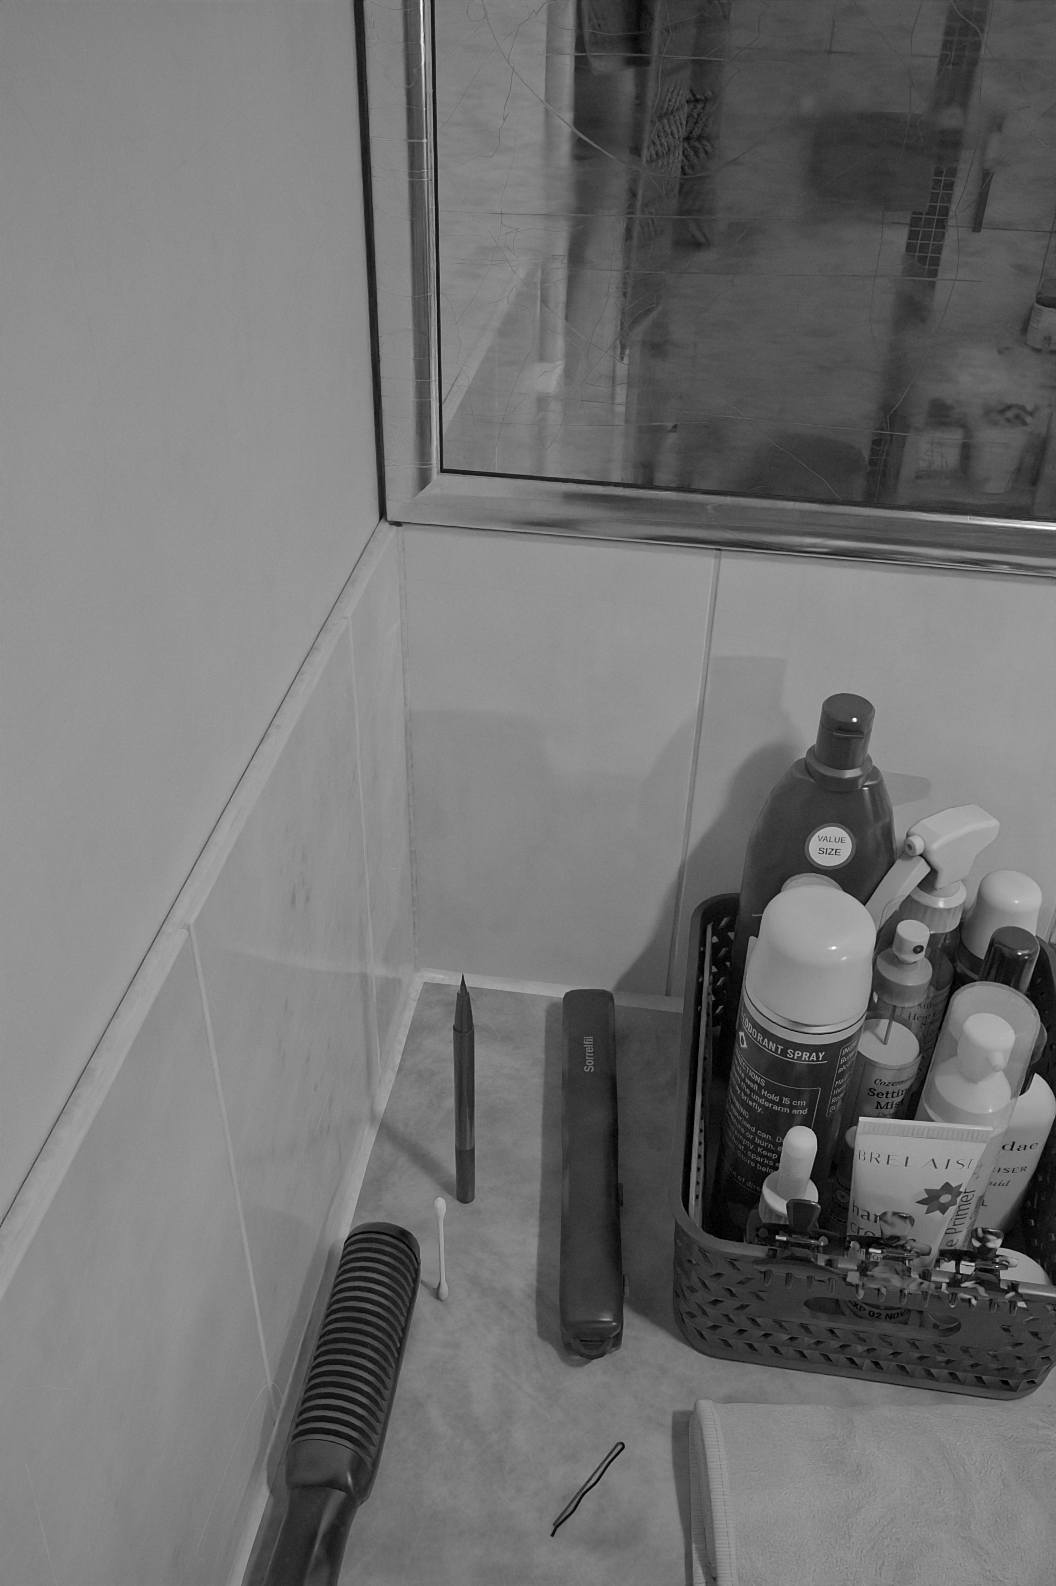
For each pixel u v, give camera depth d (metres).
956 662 0.664
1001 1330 0.592
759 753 0.712
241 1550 0.569
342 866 0.626
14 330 0.306
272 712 0.526
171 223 0.384
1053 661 0.656
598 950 0.810
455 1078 0.656
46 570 0.332
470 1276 0.676
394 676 0.694
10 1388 0.339
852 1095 0.689
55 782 0.349
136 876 0.408
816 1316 0.607
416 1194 0.714
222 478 0.446
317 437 0.547
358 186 0.568
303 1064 0.593
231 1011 0.484
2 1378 0.334
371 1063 0.737
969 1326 0.592
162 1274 0.441
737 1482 0.568
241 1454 0.558
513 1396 0.627
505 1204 0.710
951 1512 0.564
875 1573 0.551
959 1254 0.575
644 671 0.693
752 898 0.696
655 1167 0.731
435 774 0.751
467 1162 0.690
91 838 0.374
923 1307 0.588
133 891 0.407
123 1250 0.405
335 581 0.597
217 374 0.431
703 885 0.769
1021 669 0.661
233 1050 0.491
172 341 0.394
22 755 0.330
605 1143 0.706
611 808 0.747
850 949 0.561
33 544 0.324
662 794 0.737
